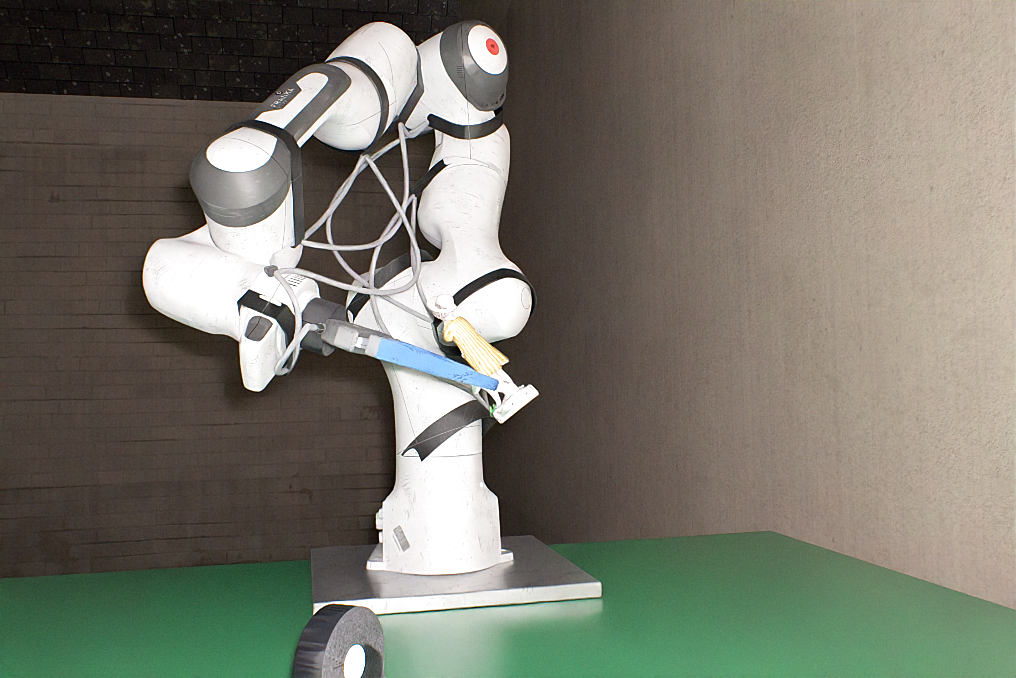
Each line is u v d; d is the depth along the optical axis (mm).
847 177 1384
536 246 3338
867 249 1336
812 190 1482
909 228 1240
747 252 1708
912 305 1236
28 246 4715
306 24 5056
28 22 4803
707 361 1888
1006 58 1062
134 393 4790
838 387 1414
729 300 1784
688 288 1980
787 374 1567
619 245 2427
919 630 884
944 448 1175
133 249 4823
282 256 996
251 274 932
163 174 4873
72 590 1125
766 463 1643
